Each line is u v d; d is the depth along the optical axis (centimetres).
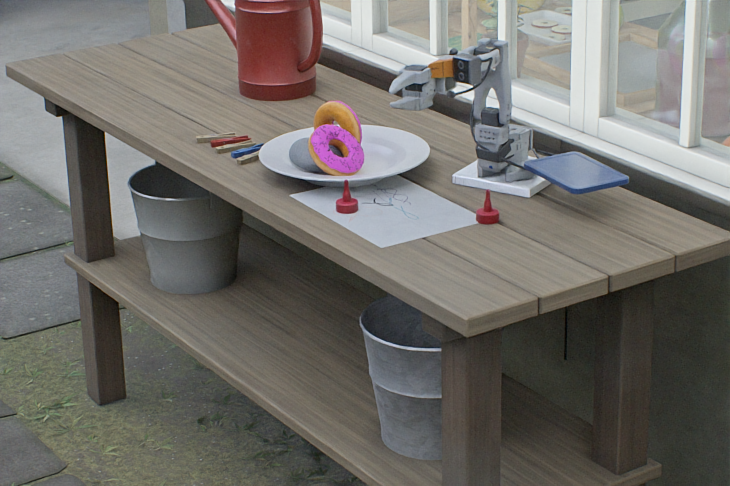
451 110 345.6
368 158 314.3
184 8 433.2
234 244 373.9
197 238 366.0
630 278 267.9
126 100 355.0
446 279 264.9
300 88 353.0
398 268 269.4
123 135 338.4
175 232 365.3
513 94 334.4
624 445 294.8
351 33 378.6
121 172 554.8
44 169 559.2
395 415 301.3
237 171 313.0
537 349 339.4
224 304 367.0
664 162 302.3
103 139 383.0
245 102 352.2
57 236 503.7
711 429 301.3
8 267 482.8
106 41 703.4
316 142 300.6
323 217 290.6
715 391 298.2
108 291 378.2
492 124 295.3
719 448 300.7
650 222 285.0
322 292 371.7
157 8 446.0
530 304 257.6
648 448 317.2
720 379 296.4
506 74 291.8
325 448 309.8
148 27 722.5
